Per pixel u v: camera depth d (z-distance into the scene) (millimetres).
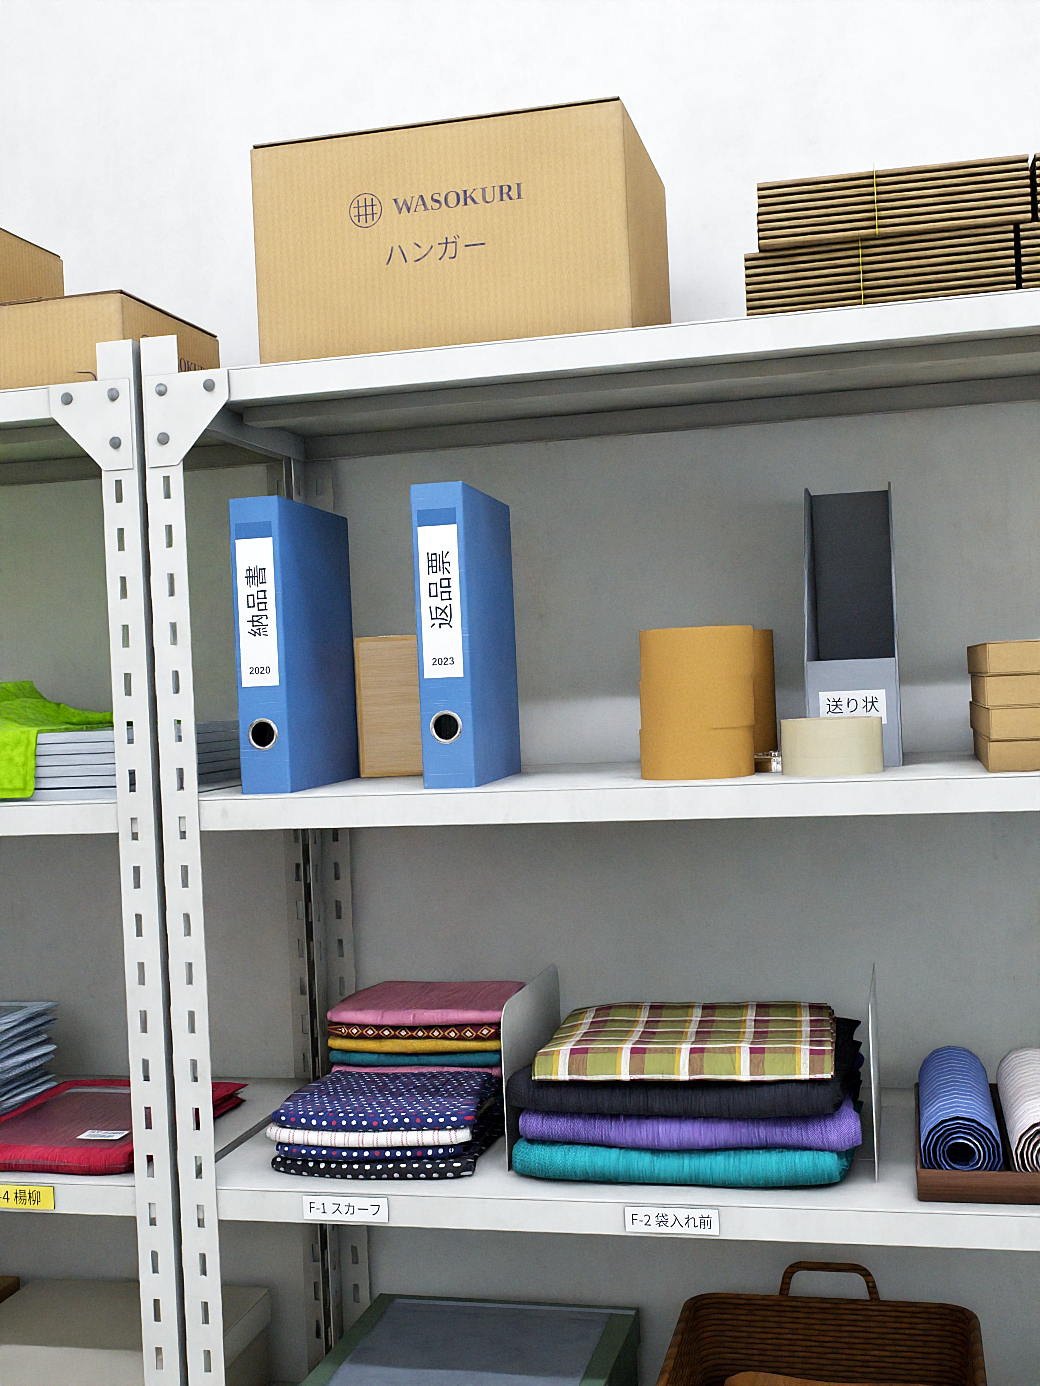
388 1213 1602
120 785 1661
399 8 2061
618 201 1599
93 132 2167
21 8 2189
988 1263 1911
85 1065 2192
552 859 2031
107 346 1657
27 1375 1841
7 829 1697
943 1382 1854
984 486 1898
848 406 1913
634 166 1658
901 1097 1868
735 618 1971
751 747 1605
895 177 1534
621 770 1796
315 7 2088
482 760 1646
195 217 2133
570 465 2017
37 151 2187
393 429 2044
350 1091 1750
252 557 1661
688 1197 1544
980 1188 1487
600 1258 2024
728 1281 1986
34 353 1778
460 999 1908
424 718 1619
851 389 1904
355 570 2087
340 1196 1611
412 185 1651
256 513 1659
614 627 2007
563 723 2024
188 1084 1649
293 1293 2124
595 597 2012
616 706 2008
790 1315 1902
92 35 2165
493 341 1632
